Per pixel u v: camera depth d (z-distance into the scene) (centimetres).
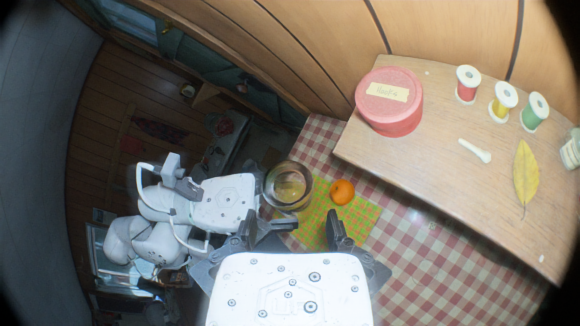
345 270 9.5
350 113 45.8
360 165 16.6
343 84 32.7
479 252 16.8
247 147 222.3
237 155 233.1
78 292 97.4
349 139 18.3
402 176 13.3
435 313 17.8
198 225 24.9
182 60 87.3
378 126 13.8
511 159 5.6
